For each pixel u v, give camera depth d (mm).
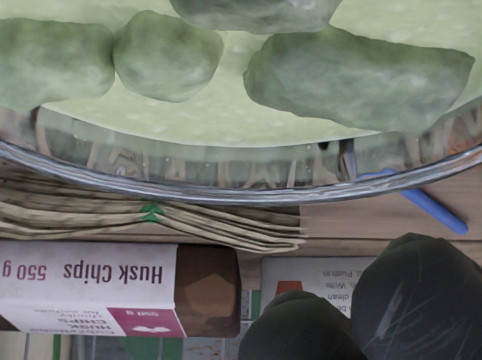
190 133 189
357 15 145
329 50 147
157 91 151
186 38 146
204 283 648
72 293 649
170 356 2010
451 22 146
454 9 142
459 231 591
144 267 653
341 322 110
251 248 566
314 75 149
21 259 658
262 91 156
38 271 654
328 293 668
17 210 537
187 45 146
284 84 152
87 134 183
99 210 545
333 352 105
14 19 147
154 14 145
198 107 177
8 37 147
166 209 552
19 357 4540
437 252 95
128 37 146
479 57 155
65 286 650
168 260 654
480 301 93
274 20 134
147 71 145
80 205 542
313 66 148
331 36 147
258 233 551
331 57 147
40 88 151
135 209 550
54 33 147
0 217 540
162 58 145
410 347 92
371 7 142
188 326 698
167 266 652
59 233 555
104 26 150
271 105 158
